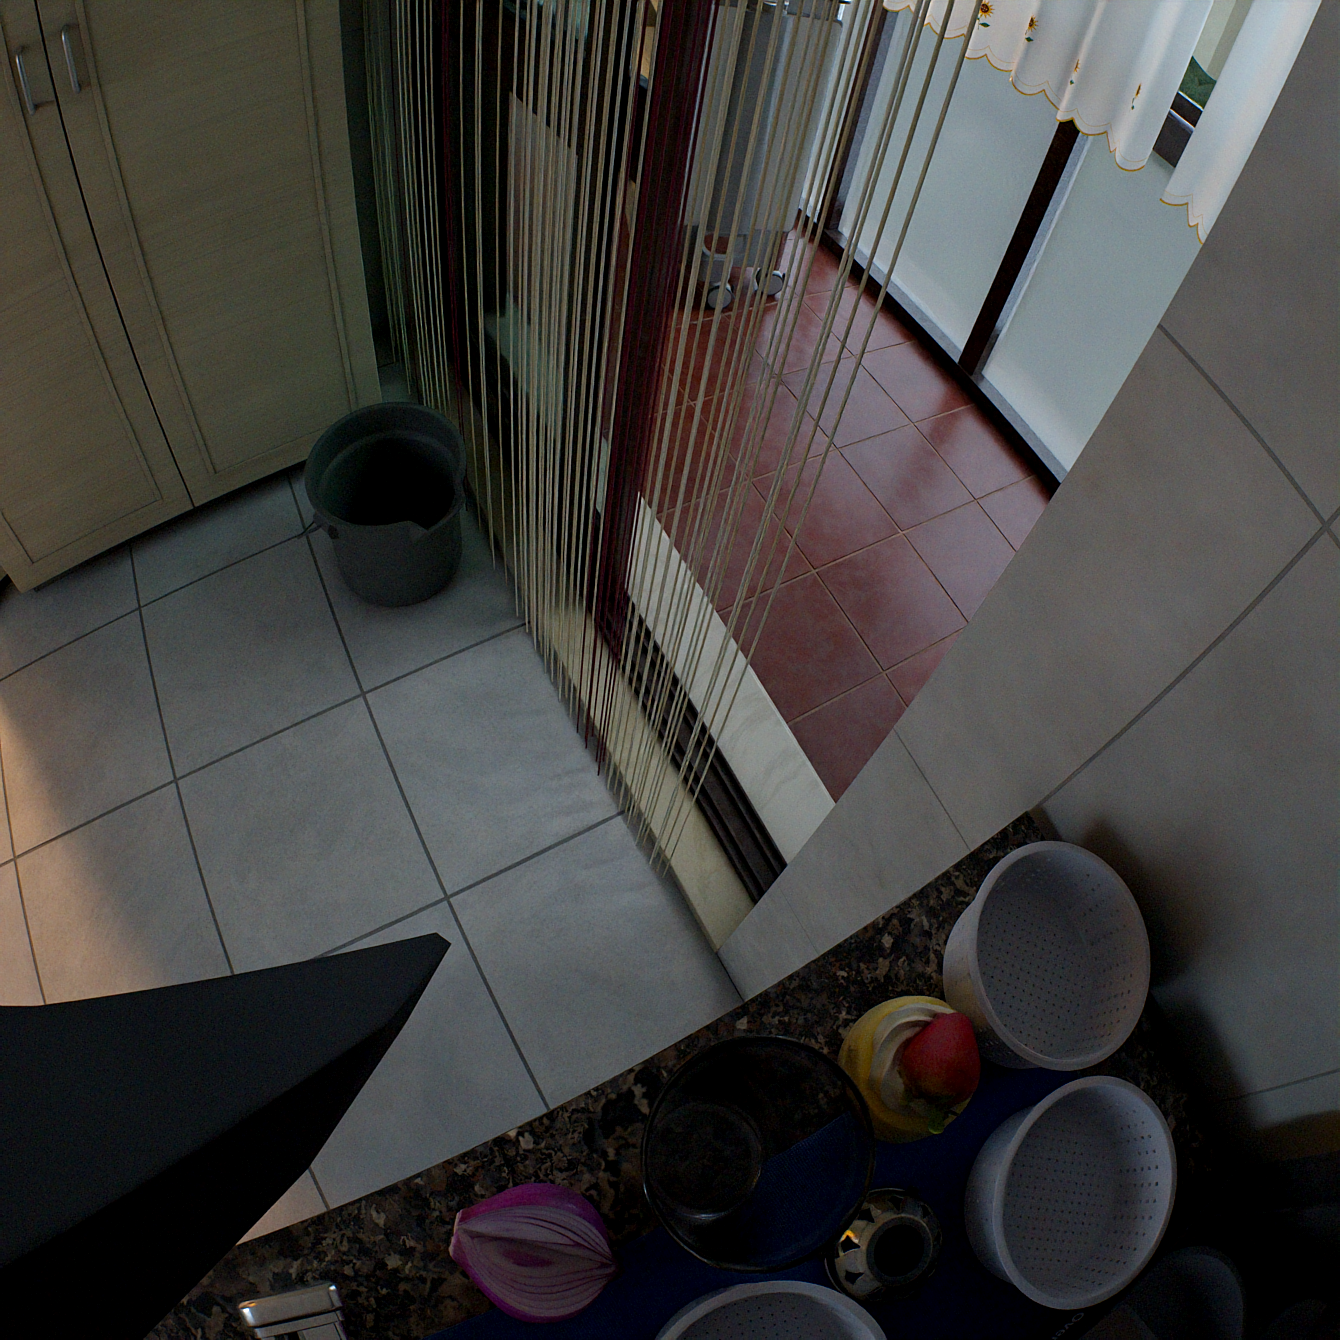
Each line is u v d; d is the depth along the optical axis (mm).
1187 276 297
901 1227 390
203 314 1234
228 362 1345
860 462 1925
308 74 993
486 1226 337
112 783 1348
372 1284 348
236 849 1333
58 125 803
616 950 1344
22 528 1301
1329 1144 333
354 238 1295
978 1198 377
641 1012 1299
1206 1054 432
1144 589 394
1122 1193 389
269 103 998
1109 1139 410
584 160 698
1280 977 363
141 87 846
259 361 1386
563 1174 393
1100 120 1304
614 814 1457
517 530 1677
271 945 1266
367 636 1560
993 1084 433
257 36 893
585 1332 349
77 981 1167
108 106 835
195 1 788
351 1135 1141
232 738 1427
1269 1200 292
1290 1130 365
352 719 1477
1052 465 1963
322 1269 347
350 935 1296
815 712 1595
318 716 1471
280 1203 1066
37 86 732
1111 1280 332
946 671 581
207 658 1495
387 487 1661
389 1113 1169
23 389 1098
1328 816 315
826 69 1522
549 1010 1284
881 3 340
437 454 1565
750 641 1652
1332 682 297
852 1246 384
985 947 470
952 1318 363
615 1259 342
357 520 1667
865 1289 354
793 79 1543
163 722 1422
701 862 1401
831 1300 323
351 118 1451
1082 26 1215
